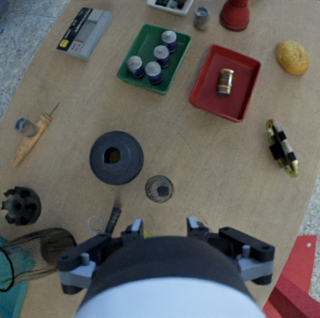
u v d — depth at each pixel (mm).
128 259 97
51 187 497
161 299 64
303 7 507
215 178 474
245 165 472
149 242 110
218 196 469
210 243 196
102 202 485
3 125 527
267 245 153
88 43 512
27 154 512
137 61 461
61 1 1596
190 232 182
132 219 476
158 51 459
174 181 479
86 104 514
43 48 545
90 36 514
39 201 490
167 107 499
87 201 488
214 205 467
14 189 481
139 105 504
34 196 482
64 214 488
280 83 486
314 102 475
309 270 1214
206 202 469
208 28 515
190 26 519
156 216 473
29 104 527
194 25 519
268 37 502
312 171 458
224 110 486
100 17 521
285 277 1151
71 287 149
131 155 472
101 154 457
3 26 1625
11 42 1588
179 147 487
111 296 71
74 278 147
